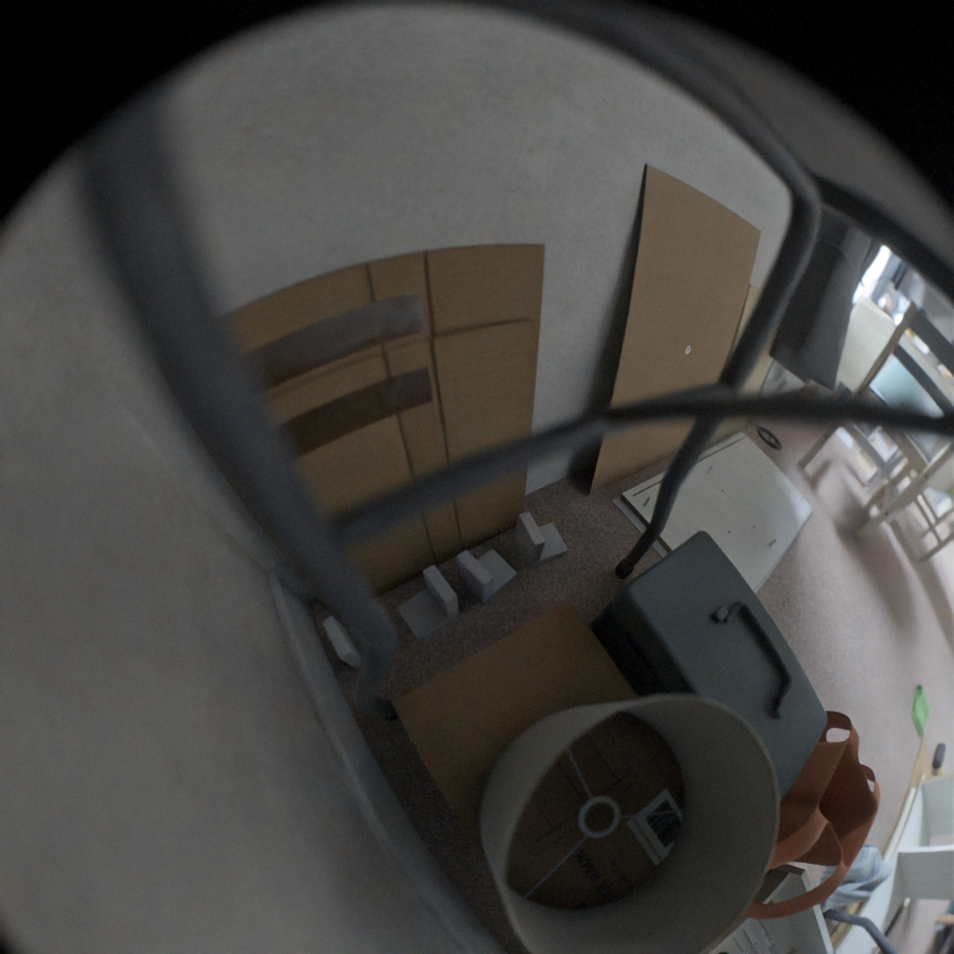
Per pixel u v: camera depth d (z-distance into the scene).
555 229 0.254
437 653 0.567
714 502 0.718
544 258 0.283
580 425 0.171
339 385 0.301
